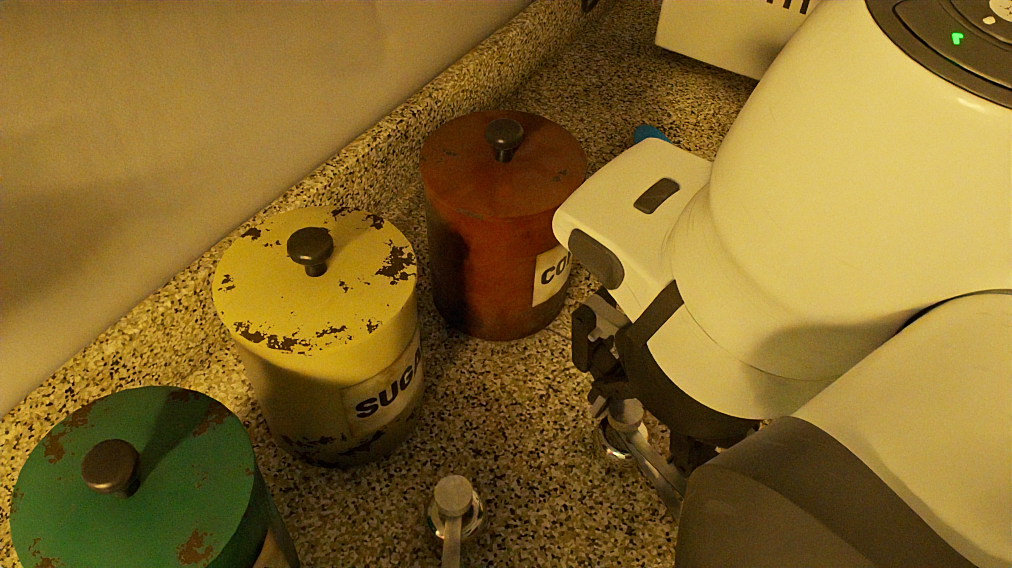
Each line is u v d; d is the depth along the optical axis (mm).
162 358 479
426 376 516
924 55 157
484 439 485
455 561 398
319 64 514
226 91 454
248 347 385
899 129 164
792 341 242
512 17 715
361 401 417
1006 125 150
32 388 422
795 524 146
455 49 653
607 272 307
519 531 445
